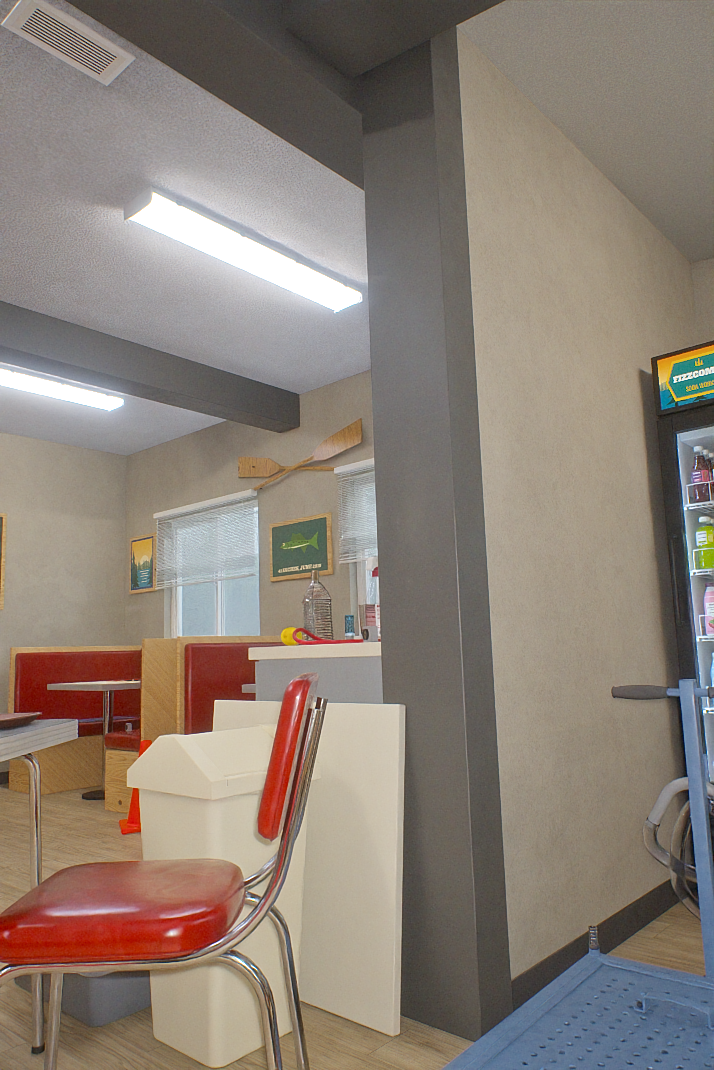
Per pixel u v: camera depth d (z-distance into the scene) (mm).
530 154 2533
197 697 4275
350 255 3616
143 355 4559
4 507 6118
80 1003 1926
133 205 3110
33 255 3524
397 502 2057
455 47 2224
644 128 2684
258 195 3122
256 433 5798
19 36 2294
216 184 3041
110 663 6200
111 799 4660
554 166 2665
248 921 1235
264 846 1819
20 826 4291
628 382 2932
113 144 2786
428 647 1948
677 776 2820
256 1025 1764
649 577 2852
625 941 2339
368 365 5004
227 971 1716
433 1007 1845
